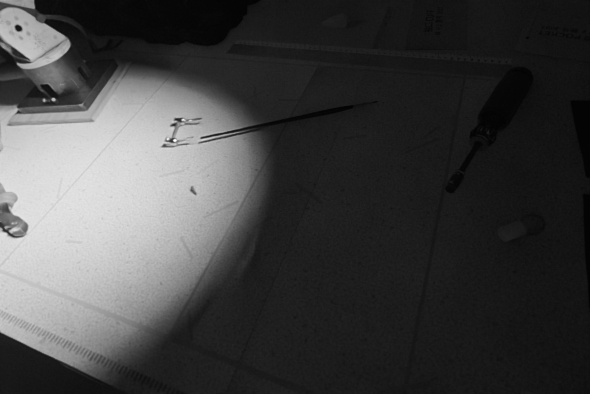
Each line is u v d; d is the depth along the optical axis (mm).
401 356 329
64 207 511
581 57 529
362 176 461
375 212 425
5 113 686
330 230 420
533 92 503
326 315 362
